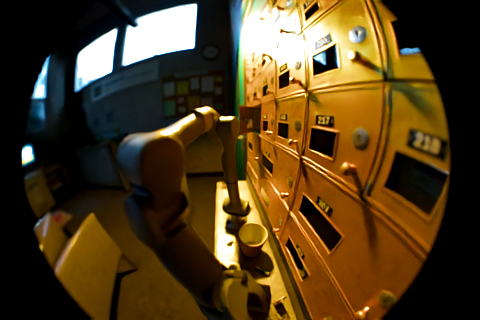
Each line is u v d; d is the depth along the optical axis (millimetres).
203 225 1316
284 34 202
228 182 407
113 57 1311
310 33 129
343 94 115
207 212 1531
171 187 122
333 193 151
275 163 379
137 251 846
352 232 105
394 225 52
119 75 1498
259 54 394
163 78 1730
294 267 233
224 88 1942
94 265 268
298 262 261
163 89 1804
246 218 560
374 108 76
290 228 280
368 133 90
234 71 1198
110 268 377
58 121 1051
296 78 213
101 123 1771
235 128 300
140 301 409
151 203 107
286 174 309
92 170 1585
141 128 1997
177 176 128
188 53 1636
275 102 334
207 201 1752
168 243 105
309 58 157
